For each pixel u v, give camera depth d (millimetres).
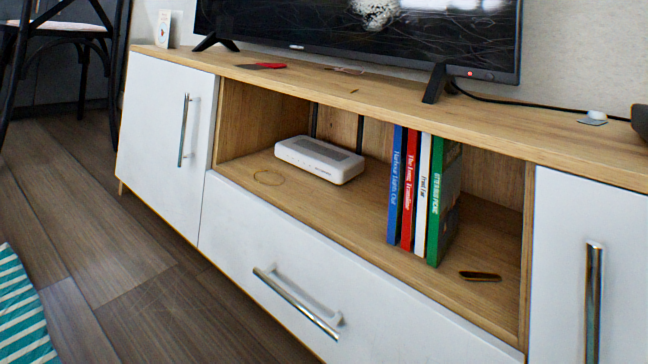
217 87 755
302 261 547
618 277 318
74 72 1689
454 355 396
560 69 666
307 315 485
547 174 360
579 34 653
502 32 558
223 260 665
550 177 358
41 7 1575
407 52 657
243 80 686
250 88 820
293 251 560
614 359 314
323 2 801
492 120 478
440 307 421
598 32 636
